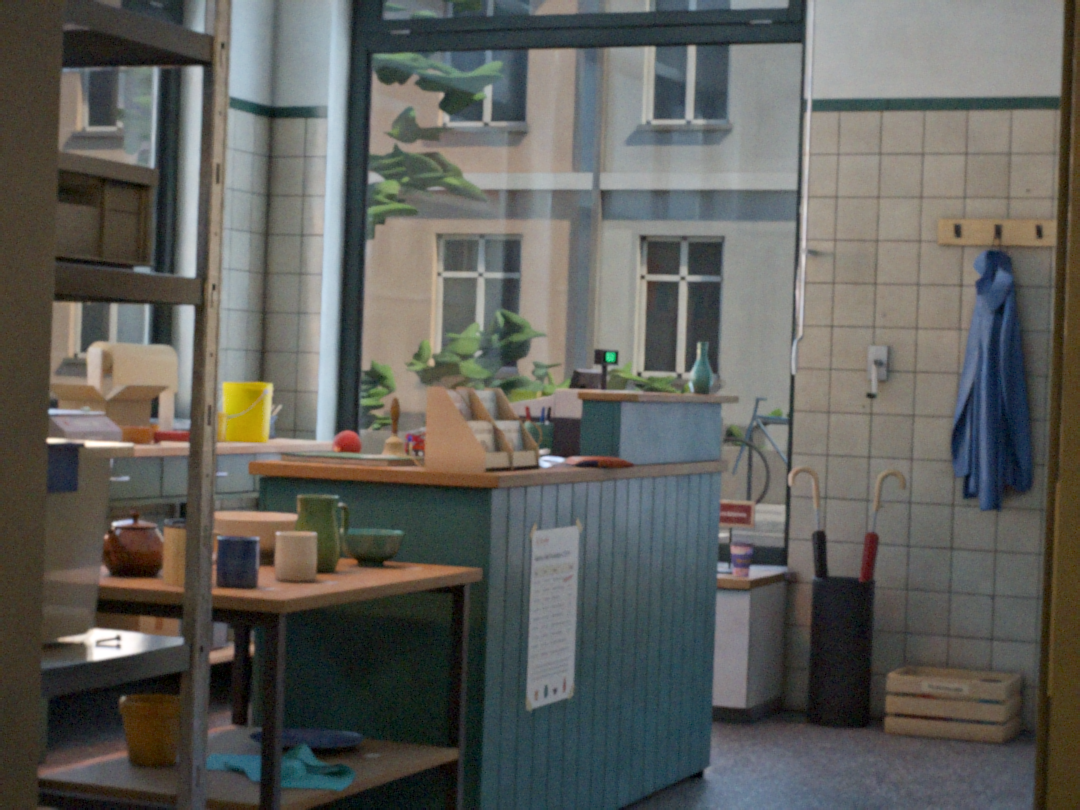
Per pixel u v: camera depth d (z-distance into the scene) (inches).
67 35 99.87
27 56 80.03
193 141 336.63
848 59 315.02
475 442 202.70
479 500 201.46
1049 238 303.63
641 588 237.87
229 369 340.72
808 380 317.06
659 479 241.87
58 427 259.29
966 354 305.88
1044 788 64.54
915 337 311.32
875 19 313.58
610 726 230.74
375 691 205.29
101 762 184.07
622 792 234.84
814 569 308.08
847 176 315.03
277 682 167.06
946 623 309.53
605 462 223.48
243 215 342.82
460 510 202.16
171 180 336.03
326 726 207.17
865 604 304.86
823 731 300.48
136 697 186.45
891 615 312.45
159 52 101.50
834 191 315.74
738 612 302.52
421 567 197.99
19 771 81.18
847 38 315.08
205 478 99.72
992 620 307.20
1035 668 304.97
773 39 326.08
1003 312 304.78
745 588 301.68
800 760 276.12
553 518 214.16
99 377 301.11
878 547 313.18
